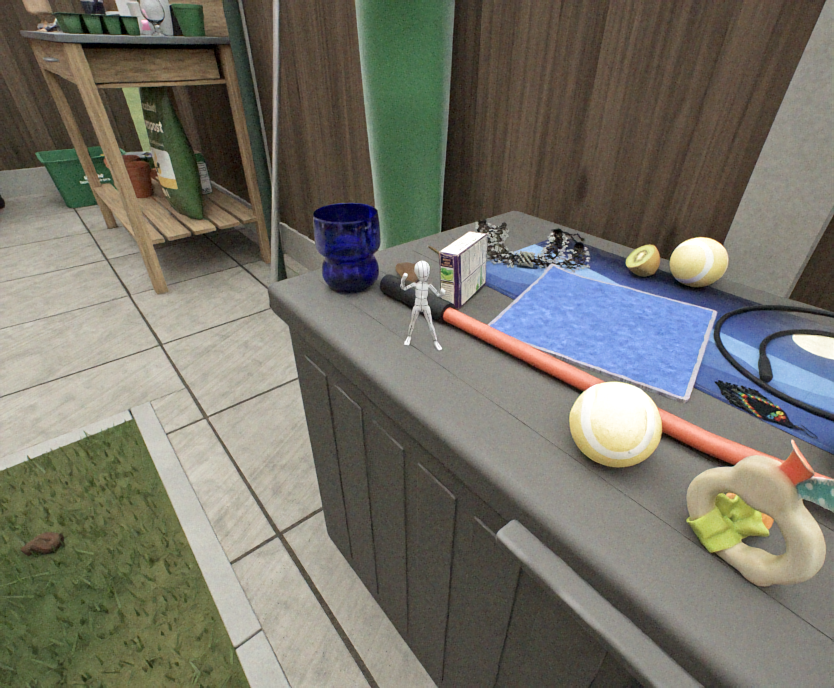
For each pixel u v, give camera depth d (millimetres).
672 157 749
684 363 477
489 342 504
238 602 847
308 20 1386
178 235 1805
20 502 1033
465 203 1156
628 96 766
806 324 549
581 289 616
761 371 460
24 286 1911
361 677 750
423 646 704
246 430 1216
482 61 956
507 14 883
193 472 1100
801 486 251
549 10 818
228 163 2384
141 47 1930
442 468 455
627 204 827
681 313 563
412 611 694
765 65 622
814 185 595
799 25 588
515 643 466
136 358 1488
